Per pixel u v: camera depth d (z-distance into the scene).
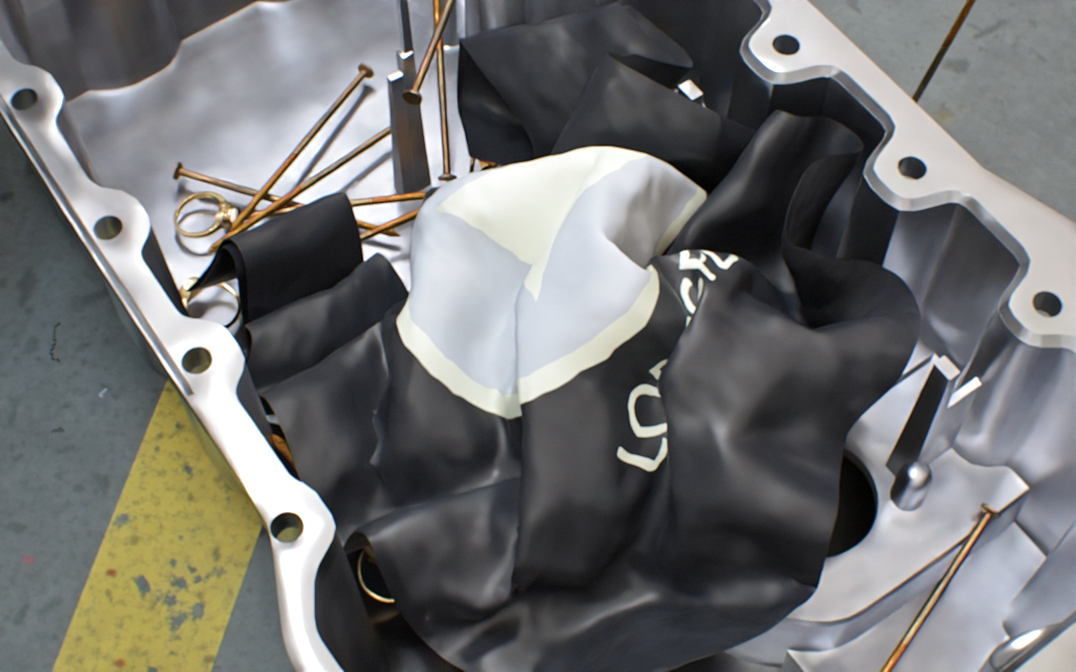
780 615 0.447
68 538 0.528
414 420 0.474
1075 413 0.449
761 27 0.493
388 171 0.599
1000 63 0.631
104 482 0.539
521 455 0.476
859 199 0.475
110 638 0.510
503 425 0.481
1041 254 0.449
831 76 0.486
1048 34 0.640
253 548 0.526
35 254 0.587
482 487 0.470
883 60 0.632
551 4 0.593
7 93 0.483
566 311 0.445
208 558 0.524
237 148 0.605
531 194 0.475
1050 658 0.387
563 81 0.542
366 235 0.570
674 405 0.446
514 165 0.479
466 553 0.460
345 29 0.636
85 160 0.505
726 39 0.529
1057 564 0.443
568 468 0.448
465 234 0.478
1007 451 0.486
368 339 0.505
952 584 0.496
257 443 0.421
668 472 0.450
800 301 0.503
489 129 0.577
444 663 0.500
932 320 0.506
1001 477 0.492
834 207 0.524
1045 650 0.388
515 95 0.553
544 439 0.446
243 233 0.524
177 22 0.625
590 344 0.444
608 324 0.442
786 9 0.497
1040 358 0.441
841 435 0.461
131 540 0.527
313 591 0.399
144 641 0.509
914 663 0.483
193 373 0.460
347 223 0.553
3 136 0.617
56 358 0.564
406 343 0.475
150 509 0.533
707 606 0.464
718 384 0.444
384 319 0.499
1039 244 0.451
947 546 0.480
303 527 0.416
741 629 0.442
